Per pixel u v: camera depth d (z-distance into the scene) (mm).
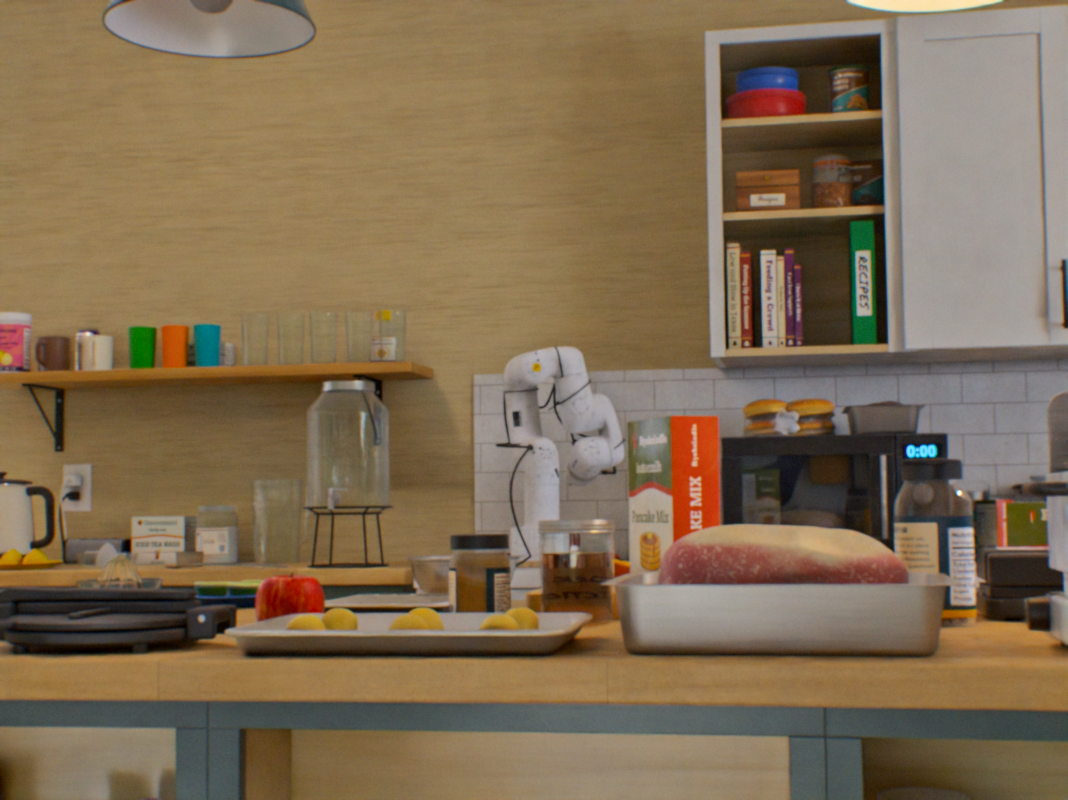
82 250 4306
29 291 4325
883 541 3402
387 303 4142
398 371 3897
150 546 4086
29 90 4365
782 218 3691
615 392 4010
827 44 3784
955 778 1550
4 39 4389
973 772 1547
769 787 1580
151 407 4240
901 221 3602
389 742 1653
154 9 2039
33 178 4346
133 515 4228
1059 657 1377
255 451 4179
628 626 1433
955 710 1372
